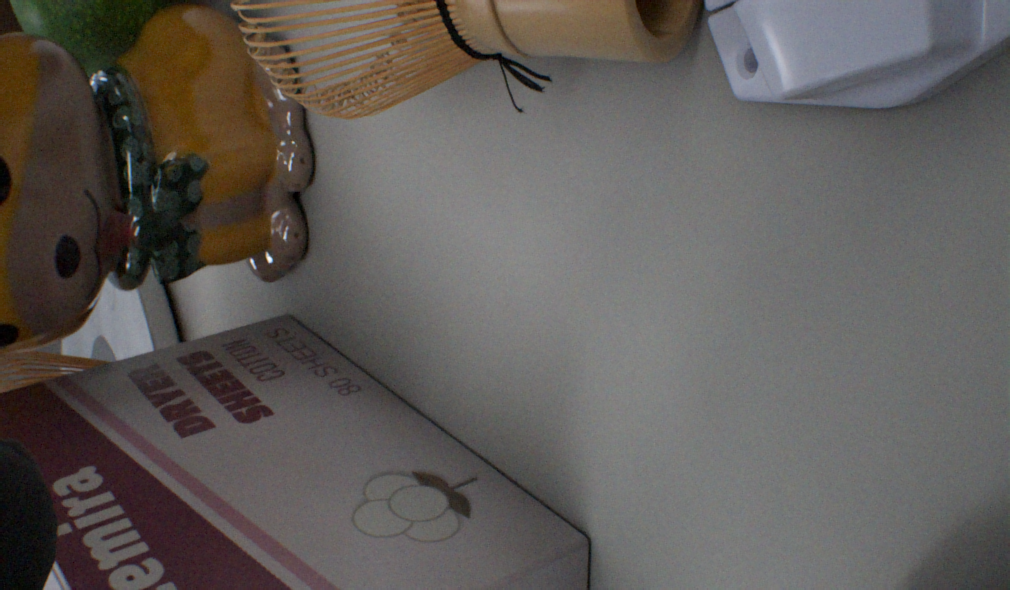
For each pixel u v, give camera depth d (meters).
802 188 0.192
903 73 0.163
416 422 0.307
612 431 0.245
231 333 0.362
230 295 0.422
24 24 0.375
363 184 0.322
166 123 0.325
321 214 0.347
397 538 0.255
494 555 0.250
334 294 0.348
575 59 0.237
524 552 0.251
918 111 0.171
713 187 0.209
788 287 0.198
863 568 0.193
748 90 0.190
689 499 0.228
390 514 0.264
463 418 0.296
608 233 0.236
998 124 0.160
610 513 0.250
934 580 0.181
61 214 0.299
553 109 0.245
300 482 0.277
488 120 0.266
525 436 0.273
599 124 0.233
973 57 0.155
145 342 0.467
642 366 0.234
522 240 0.262
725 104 0.204
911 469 0.182
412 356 0.314
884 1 0.150
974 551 0.174
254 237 0.349
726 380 0.214
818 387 0.196
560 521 0.263
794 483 0.204
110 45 0.371
